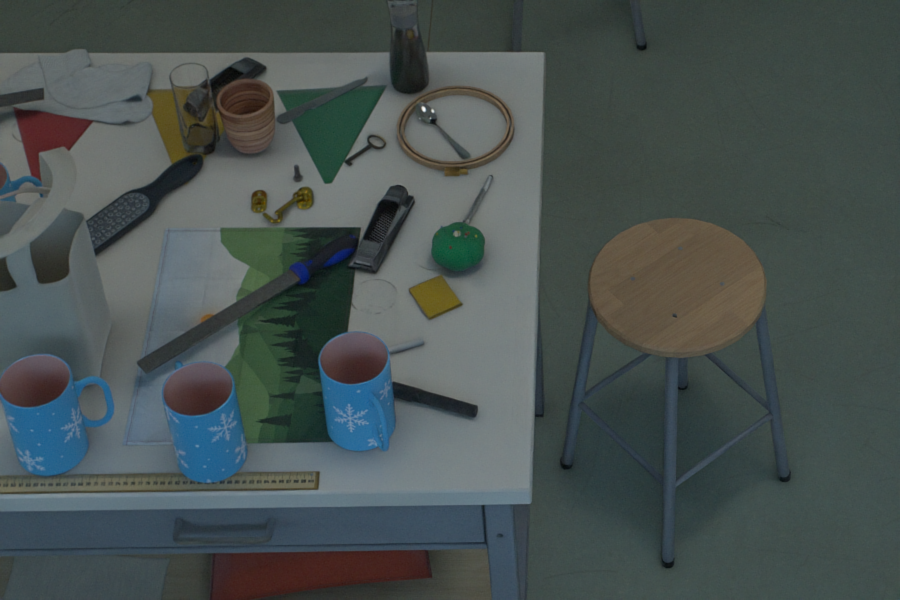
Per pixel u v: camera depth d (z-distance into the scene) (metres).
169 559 3.362
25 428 2.656
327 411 2.739
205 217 3.061
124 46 4.532
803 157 4.363
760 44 4.615
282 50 4.542
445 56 3.334
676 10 4.687
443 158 3.168
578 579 3.595
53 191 2.650
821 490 3.749
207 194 3.095
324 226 3.057
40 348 2.764
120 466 2.735
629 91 4.489
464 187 3.125
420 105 3.232
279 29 4.591
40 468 2.706
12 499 2.697
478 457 2.767
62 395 2.650
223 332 2.904
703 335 3.361
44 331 2.742
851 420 3.866
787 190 4.291
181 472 2.731
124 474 2.724
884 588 3.605
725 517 3.699
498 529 2.830
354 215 3.075
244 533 2.811
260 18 4.615
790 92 4.506
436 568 3.369
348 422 2.726
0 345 2.748
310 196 3.093
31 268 2.640
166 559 3.362
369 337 2.744
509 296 2.973
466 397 2.838
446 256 2.975
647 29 4.637
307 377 2.852
